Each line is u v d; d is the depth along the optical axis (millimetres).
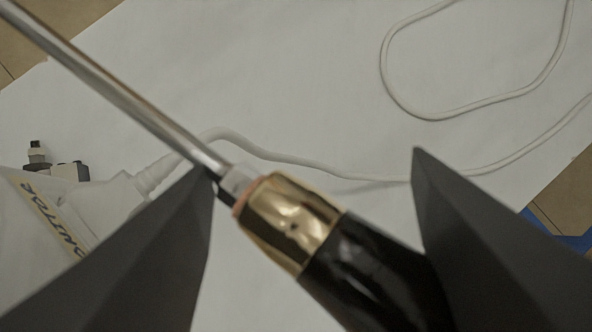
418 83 418
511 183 411
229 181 93
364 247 85
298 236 86
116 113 395
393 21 425
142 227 75
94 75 101
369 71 416
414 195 96
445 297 81
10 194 154
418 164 89
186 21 411
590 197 1253
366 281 82
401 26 419
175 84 402
